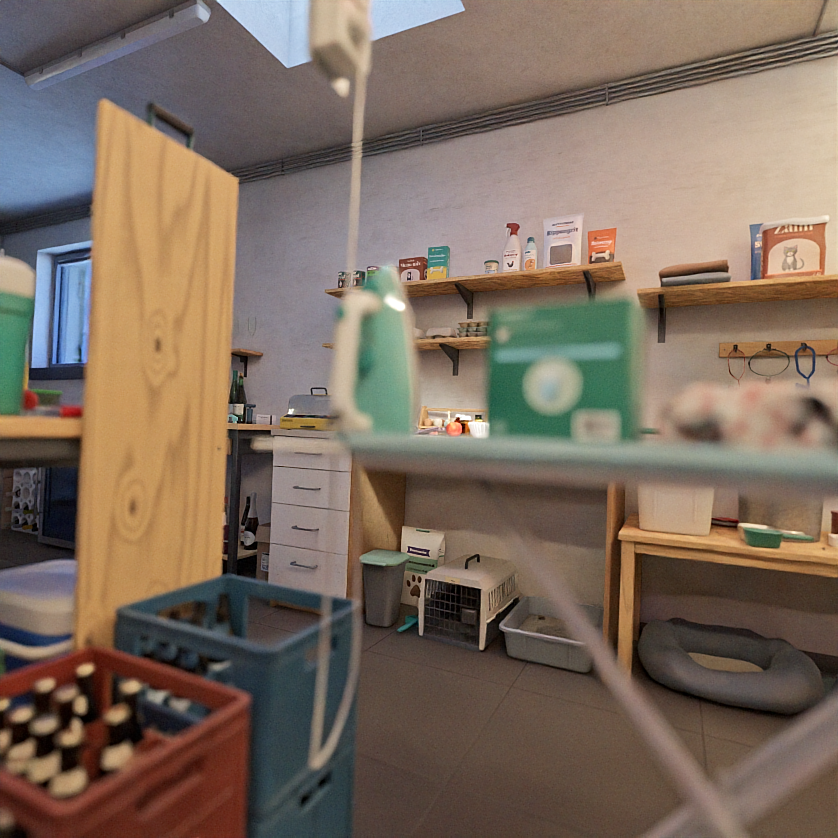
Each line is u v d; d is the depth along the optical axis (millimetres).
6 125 3158
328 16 798
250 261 3529
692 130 2412
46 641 1127
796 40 2251
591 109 2608
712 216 2367
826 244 2186
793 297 2187
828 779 1456
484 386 2802
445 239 2924
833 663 2134
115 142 1059
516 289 2743
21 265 991
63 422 1003
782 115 2265
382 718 1676
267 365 3440
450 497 2866
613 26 2217
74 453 1037
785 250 2074
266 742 888
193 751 749
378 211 3114
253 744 891
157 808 697
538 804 1314
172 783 806
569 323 628
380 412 777
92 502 1038
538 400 645
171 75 2641
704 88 2396
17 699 1160
